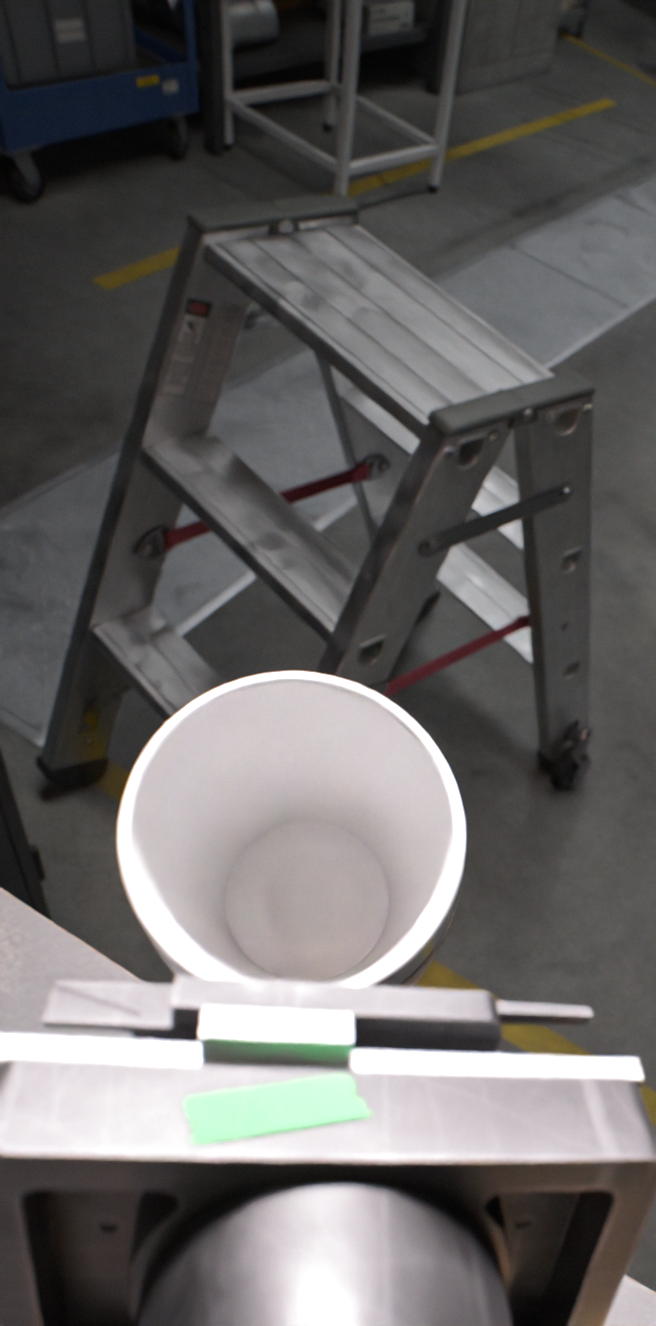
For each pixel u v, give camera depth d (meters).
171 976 1.339
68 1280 0.160
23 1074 0.136
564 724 1.632
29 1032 0.405
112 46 2.220
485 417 0.927
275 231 1.033
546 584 1.254
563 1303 0.183
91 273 2.125
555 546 1.202
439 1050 0.168
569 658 1.465
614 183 3.281
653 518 2.240
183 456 1.124
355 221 1.100
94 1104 0.135
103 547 1.184
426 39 3.123
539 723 1.613
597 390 2.474
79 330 2.005
